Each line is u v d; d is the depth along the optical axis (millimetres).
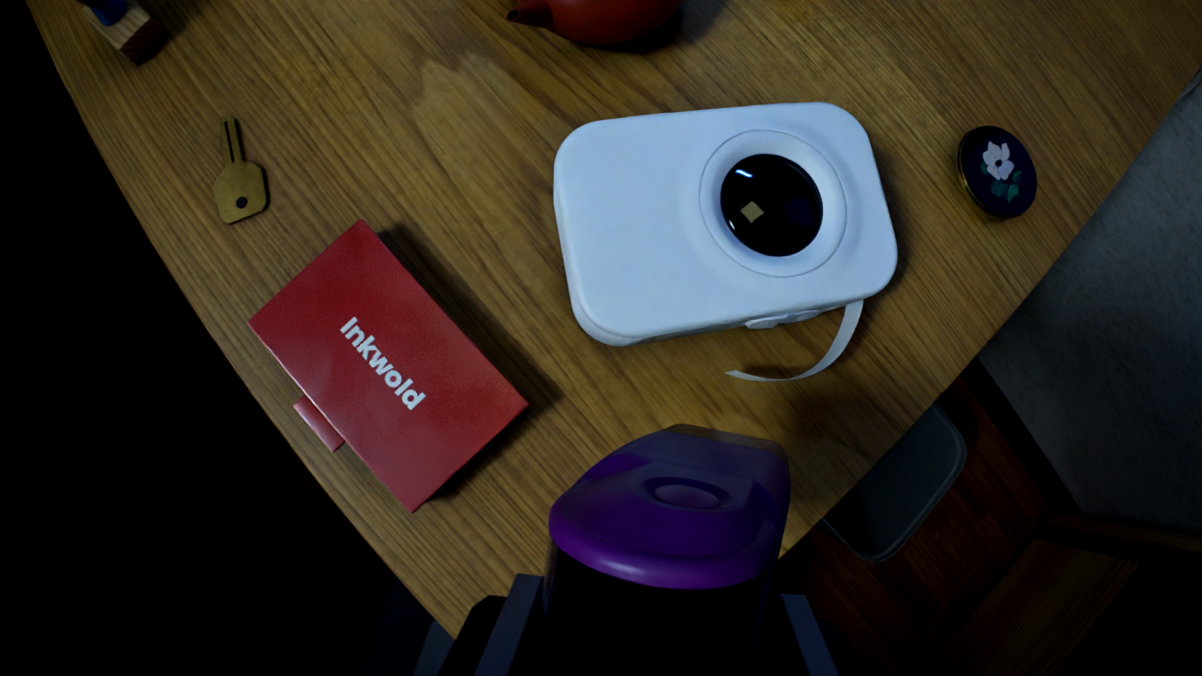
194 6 232
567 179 209
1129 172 546
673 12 237
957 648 958
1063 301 753
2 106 872
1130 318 665
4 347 838
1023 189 269
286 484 901
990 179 266
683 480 108
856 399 256
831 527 742
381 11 244
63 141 829
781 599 111
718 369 248
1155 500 812
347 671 881
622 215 210
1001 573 1060
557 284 243
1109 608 778
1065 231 284
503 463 233
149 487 863
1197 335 585
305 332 210
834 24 276
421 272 236
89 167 896
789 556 1005
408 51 244
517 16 208
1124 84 306
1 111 871
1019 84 290
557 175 209
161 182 223
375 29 243
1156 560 811
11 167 868
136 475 861
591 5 218
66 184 885
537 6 215
